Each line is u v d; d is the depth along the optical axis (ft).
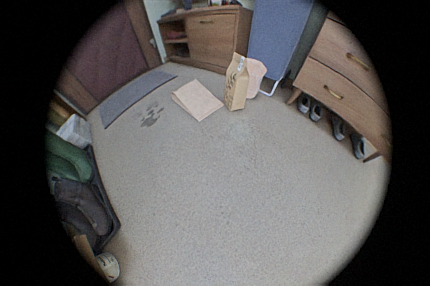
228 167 1.174
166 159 1.208
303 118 1.629
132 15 1.257
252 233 0.826
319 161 1.196
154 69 2.780
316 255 0.612
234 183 1.084
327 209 0.861
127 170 1.110
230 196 1.017
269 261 0.666
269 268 0.627
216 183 1.084
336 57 0.655
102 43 1.194
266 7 0.758
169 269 0.618
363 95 0.646
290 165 1.179
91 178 0.944
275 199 0.986
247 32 1.472
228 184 1.079
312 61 0.900
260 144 1.328
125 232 0.745
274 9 0.731
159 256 0.676
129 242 0.698
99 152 1.222
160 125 1.480
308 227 0.794
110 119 1.580
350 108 0.877
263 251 0.725
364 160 1.123
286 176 1.110
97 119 1.643
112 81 1.962
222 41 1.575
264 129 1.456
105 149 1.254
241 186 1.068
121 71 2.025
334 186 0.996
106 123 1.524
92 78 1.463
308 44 1.240
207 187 1.061
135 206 0.907
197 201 0.986
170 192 1.019
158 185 1.048
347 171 1.088
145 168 1.139
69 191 0.502
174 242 0.767
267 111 1.658
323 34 0.584
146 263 0.615
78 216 0.571
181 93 1.627
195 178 1.106
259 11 0.847
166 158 1.215
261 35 1.129
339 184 1.000
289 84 2.157
